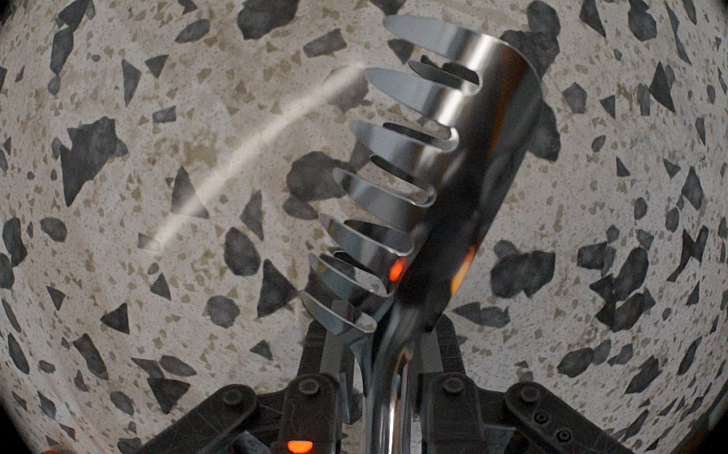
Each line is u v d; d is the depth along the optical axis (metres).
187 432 0.065
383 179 0.141
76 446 0.153
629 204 0.151
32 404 0.146
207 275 0.142
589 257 0.153
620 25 0.137
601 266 0.154
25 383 0.144
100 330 0.142
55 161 0.128
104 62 0.124
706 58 0.143
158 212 0.136
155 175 0.134
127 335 0.143
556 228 0.149
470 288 0.150
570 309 0.156
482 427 0.068
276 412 0.080
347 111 0.136
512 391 0.077
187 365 0.147
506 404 0.074
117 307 0.141
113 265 0.138
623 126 0.145
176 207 0.137
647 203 0.152
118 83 0.127
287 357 0.149
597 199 0.149
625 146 0.146
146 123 0.131
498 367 0.158
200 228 0.139
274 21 0.129
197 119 0.132
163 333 0.144
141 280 0.140
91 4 0.118
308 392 0.079
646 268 0.158
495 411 0.077
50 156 0.128
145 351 0.145
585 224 0.150
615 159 0.147
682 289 0.164
